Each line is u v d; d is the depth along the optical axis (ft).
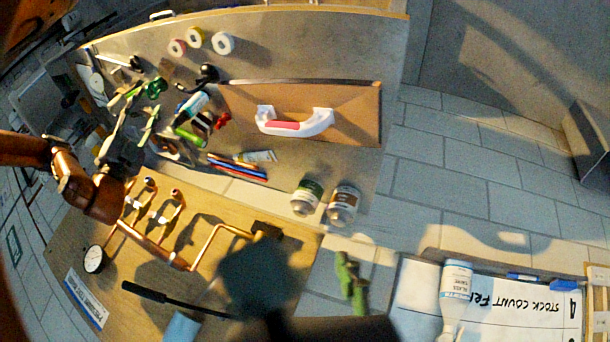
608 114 2.295
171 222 2.017
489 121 3.471
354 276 0.683
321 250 2.396
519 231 2.228
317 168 2.277
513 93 3.341
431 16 3.095
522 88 3.178
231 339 0.331
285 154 2.291
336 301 2.063
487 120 3.488
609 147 1.753
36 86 3.448
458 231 2.362
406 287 2.027
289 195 2.851
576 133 2.601
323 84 1.483
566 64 2.375
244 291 0.227
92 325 1.441
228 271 0.237
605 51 1.686
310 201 2.319
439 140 3.250
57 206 2.928
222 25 1.403
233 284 0.231
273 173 2.644
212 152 2.805
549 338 1.327
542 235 2.133
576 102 2.610
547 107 3.119
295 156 2.258
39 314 1.660
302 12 1.186
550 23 2.114
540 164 2.816
